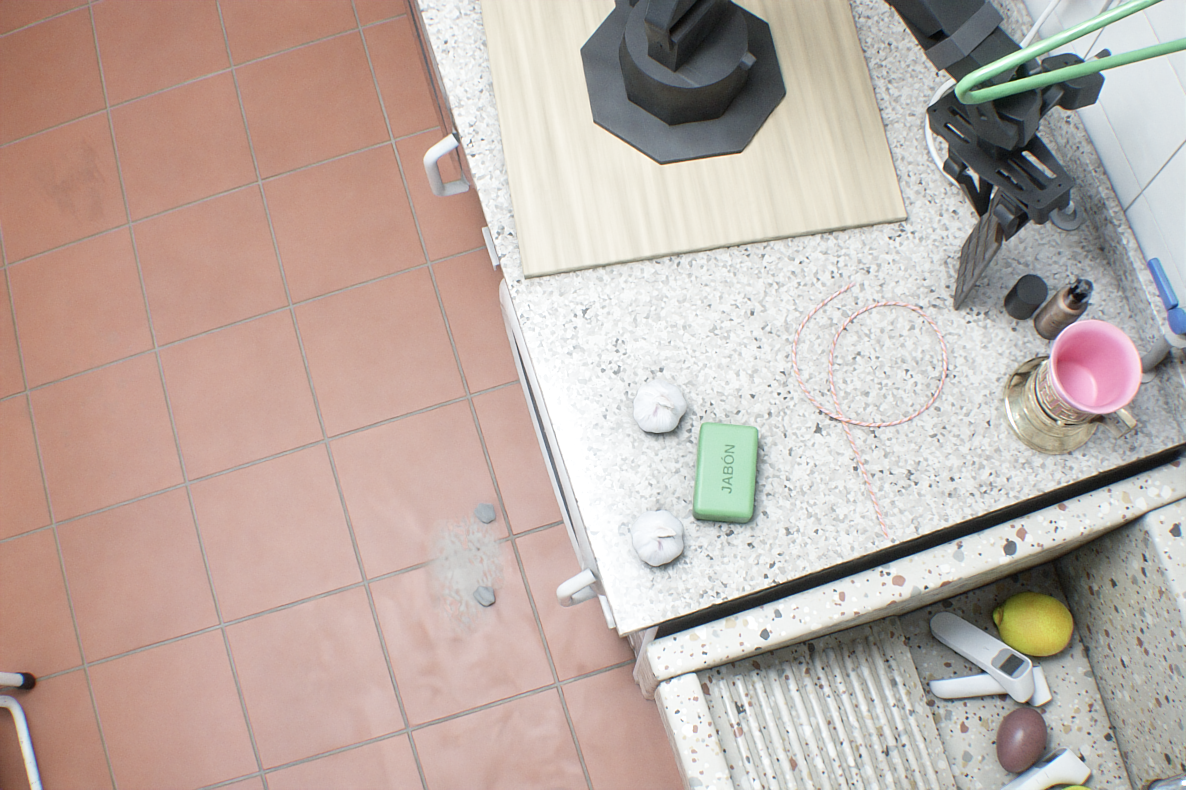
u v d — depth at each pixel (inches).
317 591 85.73
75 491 87.56
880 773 55.39
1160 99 46.52
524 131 54.72
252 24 96.85
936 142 54.99
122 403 89.16
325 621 85.22
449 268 91.49
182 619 85.26
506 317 72.32
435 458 88.01
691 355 52.60
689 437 51.73
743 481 49.88
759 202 53.81
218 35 96.67
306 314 90.71
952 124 45.28
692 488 51.20
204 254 91.97
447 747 83.07
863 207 53.73
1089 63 25.85
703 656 50.30
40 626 85.13
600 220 53.64
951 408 51.95
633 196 53.91
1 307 91.12
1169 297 45.30
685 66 51.87
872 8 56.72
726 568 50.38
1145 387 52.12
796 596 50.93
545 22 56.09
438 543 86.49
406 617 85.26
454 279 91.28
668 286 53.36
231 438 88.46
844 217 53.62
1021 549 51.24
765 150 54.42
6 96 95.66
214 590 85.82
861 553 50.48
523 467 87.80
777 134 54.61
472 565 86.10
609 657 84.52
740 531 50.75
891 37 56.33
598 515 50.96
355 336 90.27
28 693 83.93
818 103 54.99
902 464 51.38
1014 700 61.20
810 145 54.47
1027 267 53.50
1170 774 55.34
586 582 65.29
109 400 89.23
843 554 50.48
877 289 53.27
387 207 92.75
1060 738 60.68
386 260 91.70
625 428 51.84
